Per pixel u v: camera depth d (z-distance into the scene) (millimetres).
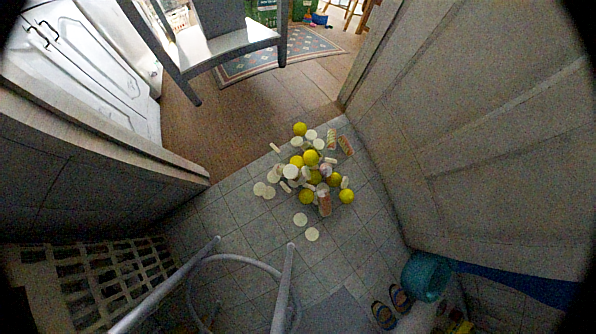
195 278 363
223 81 674
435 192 306
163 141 531
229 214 469
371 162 589
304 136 598
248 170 530
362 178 560
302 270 425
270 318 342
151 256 259
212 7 350
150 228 395
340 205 517
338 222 495
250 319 331
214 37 496
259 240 450
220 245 426
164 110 592
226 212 470
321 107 662
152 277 215
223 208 473
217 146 549
